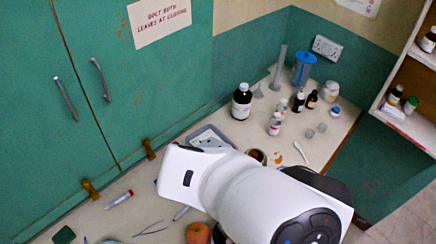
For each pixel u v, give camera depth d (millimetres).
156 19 618
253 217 193
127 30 575
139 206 811
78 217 767
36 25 402
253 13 971
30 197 611
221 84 1112
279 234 173
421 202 1709
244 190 218
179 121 974
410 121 877
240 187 225
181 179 283
